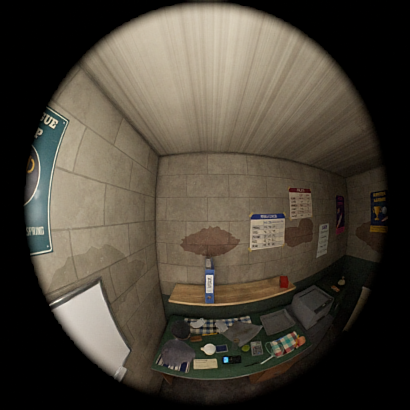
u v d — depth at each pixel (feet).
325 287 2.221
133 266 1.950
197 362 1.214
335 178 3.187
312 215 3.124
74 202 0.733
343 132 0.998
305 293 2.434
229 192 3.274
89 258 0.887
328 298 1.550
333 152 1.896
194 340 1.922
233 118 1.904
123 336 0.866
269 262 3.080
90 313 0.525
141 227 2.471
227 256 3.143
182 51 0.617
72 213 0.696
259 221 3.185
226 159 3.348
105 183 1.322
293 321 1.808
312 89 0.688
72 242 0.647
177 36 0.399
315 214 3.125
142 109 1.473
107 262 1.237
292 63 0.489
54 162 0.358
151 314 2.153
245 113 1.723
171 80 1.040
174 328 2.128
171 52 0.603
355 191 2.404
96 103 0.728
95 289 0.805
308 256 3.015
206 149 3.207
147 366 0.865
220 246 3.170
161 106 1.519
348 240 2.763
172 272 3.144
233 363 1.114
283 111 1.421
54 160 0.352
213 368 1.032
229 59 0.737
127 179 1.924
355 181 2.343
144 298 2.072
